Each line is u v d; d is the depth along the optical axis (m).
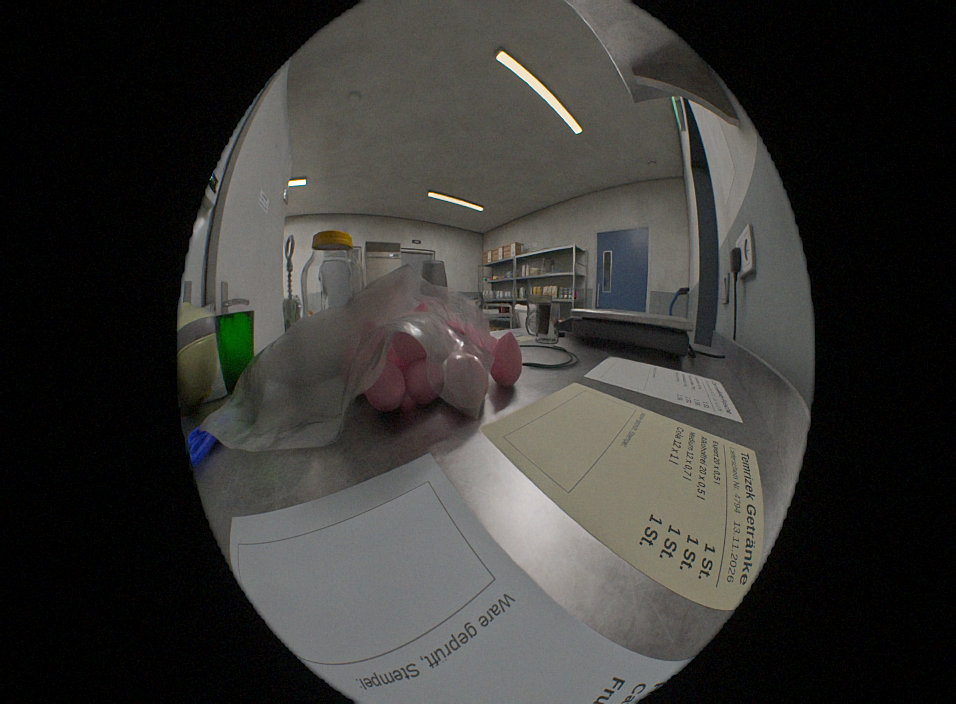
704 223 0.899
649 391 0.200
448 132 1.710
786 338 0.068
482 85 1.138
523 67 0.919
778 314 0.089
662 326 0.315
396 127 1.479
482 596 0.051
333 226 2.979
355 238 3.332
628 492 0.087
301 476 0.083
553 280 3.797
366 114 1.170
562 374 0.264
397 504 0.084
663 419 0.145
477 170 2.497
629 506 0.079
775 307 0.097
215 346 0.115
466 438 0.140
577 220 3.174
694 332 1.146
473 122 1.595
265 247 0.625
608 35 0.108
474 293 5.539
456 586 0.054
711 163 0.321
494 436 0.142
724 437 0.101
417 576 0.055
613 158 1.894
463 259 5.127
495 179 2.744
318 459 0.100
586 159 2.053
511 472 0.110
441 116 1.464
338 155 1.564
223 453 0.056
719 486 0.066
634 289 2.629
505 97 1.277
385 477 0.099
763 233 0.104
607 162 2.006
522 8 0.404
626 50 0.123
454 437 0.140
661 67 0.110
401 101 1.166
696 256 1.165
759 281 0.148
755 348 0.171
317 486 0.081
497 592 0.052
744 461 0.069
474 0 0.335
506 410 0.178
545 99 1.206
